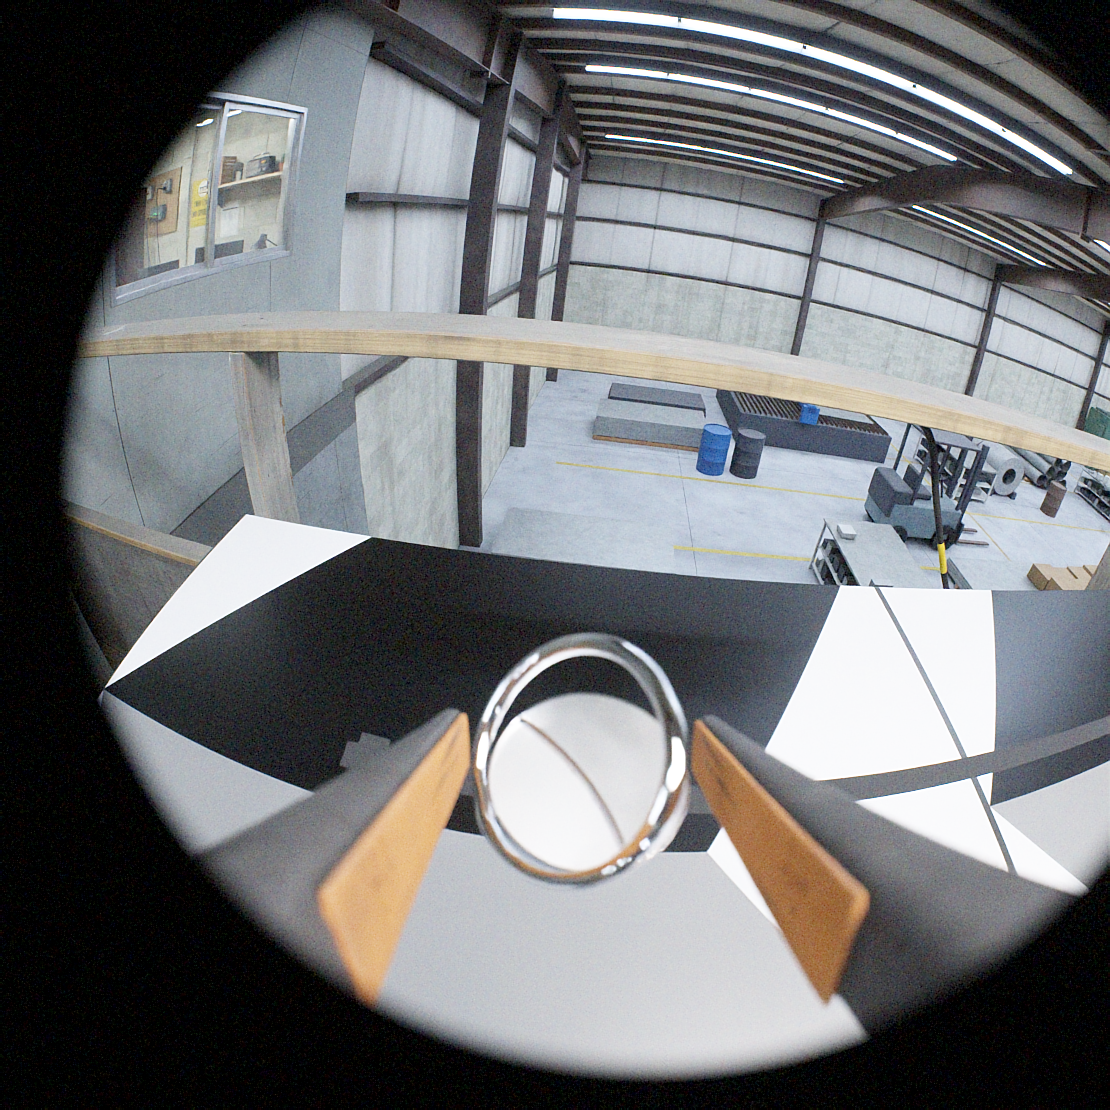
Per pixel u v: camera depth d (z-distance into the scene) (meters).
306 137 1.966
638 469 10.203
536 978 0.201
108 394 1.116
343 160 2.447
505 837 0.077
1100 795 0.314
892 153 8.327
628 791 0.088
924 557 8.745
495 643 0.461
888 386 0.740
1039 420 0.821
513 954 0.214
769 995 0.201
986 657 0.516
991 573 7.963
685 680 0.457
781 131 8.976
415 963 0.189
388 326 0.652
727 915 0.258
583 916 0.249
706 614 0.544
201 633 0.362
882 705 0.447
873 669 0.492
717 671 0.472
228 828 0.217
